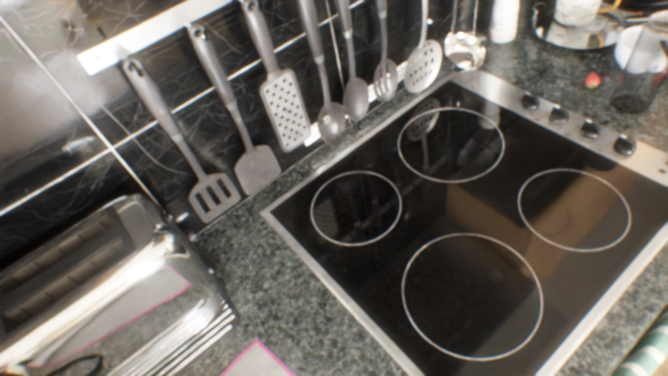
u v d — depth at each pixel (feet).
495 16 3.099
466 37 2.923
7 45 1.446
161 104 1.768
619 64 2.759
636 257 1.960
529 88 2.833
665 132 2.406
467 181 2.410
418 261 2.142
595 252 2.009
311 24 1.956
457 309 1.950
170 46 1.802
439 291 2.021
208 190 2.380
